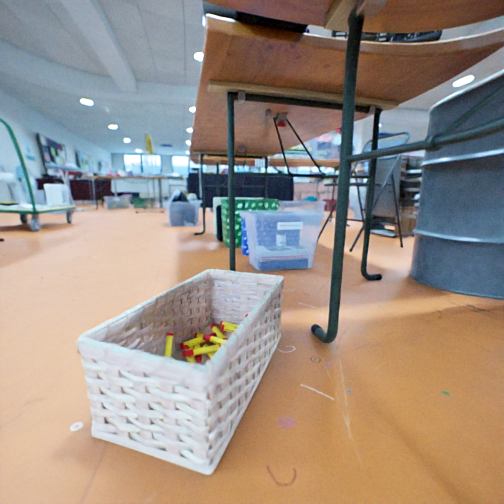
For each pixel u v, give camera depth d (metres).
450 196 1.070
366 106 1.089
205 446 0.363
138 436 0.404
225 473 0.377
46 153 8.950
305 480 0.370
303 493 0.355
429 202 1.163
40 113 9.351
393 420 0.469
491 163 0.977
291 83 0.923
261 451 0.411
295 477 0.373
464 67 0.867
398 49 0.745
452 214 1.071
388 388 0.549
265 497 0.350
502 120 0.304
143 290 1.100
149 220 3.929
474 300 1.019
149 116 9.280
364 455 0.406
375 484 0.371
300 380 0.575
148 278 1.255
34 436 0.453
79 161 12.117
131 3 4.066
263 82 0.918
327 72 0.831
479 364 0.635
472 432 0.464
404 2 0.589
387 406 0.501
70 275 1.286
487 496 0.392
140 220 3.917
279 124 1.313
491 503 0.388
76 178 8.089
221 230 2.212
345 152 0.576
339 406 0.503
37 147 8.845
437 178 1.114
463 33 5.011
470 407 0.511
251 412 0.489
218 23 0.628
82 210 6.002
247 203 1.942
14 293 1.053
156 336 0.573
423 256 1.208
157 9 4.066
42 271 1.346
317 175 1.083
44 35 5.223
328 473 0.379
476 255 1.037
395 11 0.602
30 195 2.619
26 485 0.397
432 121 1.149
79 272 1.337
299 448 0.416
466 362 0.638
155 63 5.456
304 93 0.980
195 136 1.821
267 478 0.371
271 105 1.166
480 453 0.437
